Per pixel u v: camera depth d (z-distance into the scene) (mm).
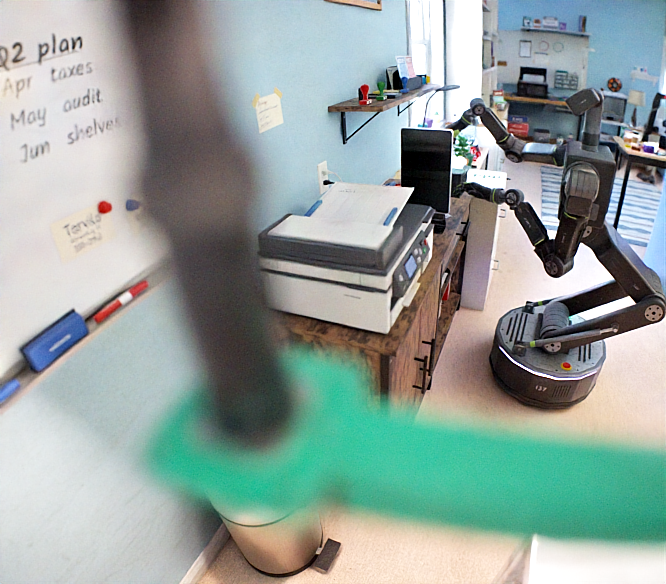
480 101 1534
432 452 111
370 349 1002
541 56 4670
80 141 610
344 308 1022
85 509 753
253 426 112
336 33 1344
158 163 70
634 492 90
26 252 565
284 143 1210
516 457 106
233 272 86
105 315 691
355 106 1354
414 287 1130
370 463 110
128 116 66
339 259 952
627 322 1337
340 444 117
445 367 1950
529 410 1670
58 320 620
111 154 676
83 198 645
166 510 1006
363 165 1811
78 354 708
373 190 1210
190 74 63
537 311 1849
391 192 1186
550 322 1595
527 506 94
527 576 496
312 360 146
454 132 1643
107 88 628
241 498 102
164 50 59
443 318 2086
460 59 2843
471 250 2131
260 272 92
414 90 1752
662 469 93
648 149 2511
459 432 116
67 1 495
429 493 102
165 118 66
